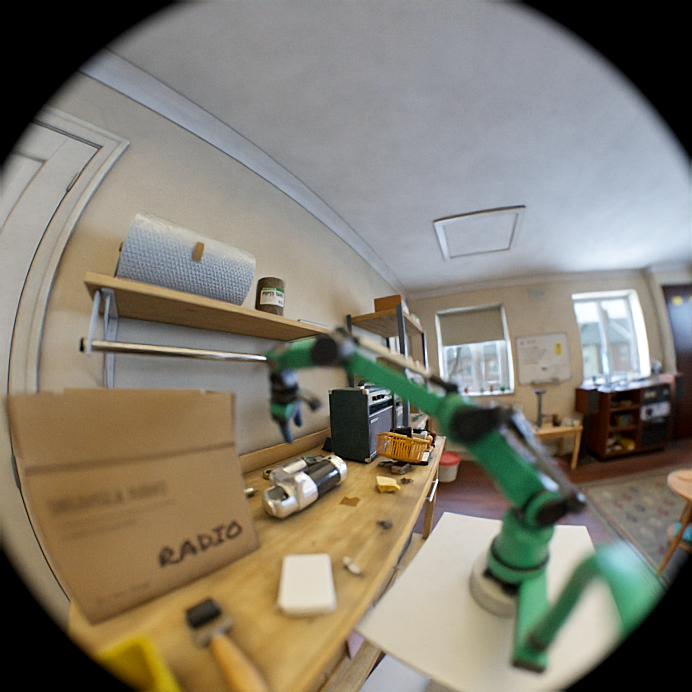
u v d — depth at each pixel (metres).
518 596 0.096
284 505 0.366
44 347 0.140
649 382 0.706
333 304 1.263
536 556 0.120
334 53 0.215
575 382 1.531
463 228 1.285
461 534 0.322
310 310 1.069
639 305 0.910
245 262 0.484
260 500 0.444
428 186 0.927
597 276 1.293
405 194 1.023
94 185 0.164
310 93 0.374
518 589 0.107
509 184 0.737
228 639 0.068
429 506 0.886
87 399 0.105
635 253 0.679
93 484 0.089
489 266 1.827
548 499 0.141
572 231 0.891
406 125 0.532
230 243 0.649
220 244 0.421
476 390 2.443
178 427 0.208
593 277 1.335
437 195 0.993
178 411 0.211
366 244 1.623
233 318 0.506
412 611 0.155
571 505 0.112
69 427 0.081
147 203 0.333
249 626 0.099
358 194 1.041
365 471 0.658
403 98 0.394
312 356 0.277
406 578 0.231
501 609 0.103
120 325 0.325
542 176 0.575
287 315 0.923
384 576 0.212
